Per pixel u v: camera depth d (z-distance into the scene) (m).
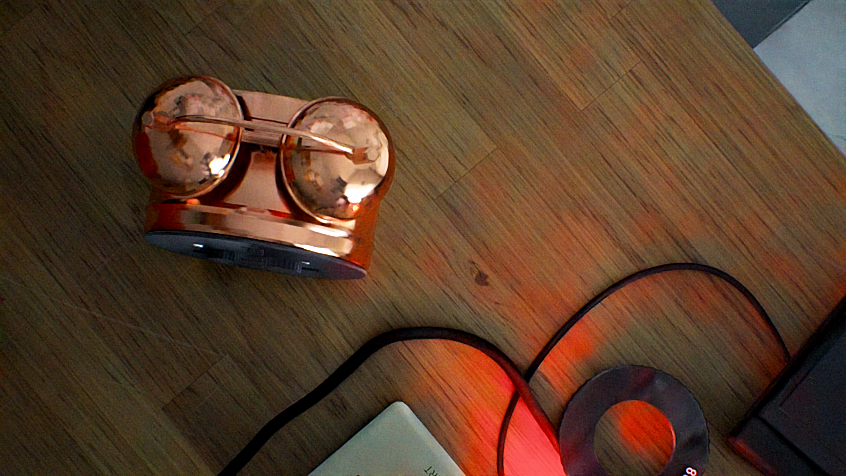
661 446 0.838
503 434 0.834
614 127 0.856
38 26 0.857
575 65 0.859
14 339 0.839
